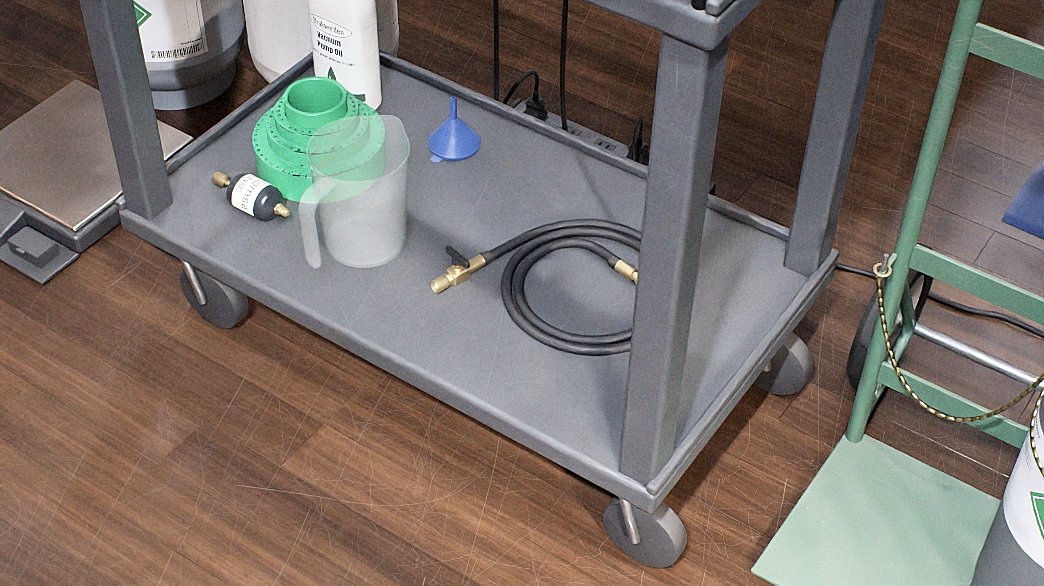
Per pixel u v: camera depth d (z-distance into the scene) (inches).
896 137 90.98
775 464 73.16
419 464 72.84
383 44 88.90
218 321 78.43
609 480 62.98
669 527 66.25
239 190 72.60
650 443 60.31
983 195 87.36
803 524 70.09
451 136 76.46
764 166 88.88
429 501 71.29
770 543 69.30
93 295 80.56
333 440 73.81
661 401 58.35
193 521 70.26
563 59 76.02
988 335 79.46
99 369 76.84
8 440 73.49
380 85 78.89
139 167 70.88
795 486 72.23
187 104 91.75
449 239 72.59
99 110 88.54
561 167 76.46
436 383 66.35
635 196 74.99
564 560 69.06
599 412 65.05
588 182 75.68
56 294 80.57
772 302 69.91
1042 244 84.49
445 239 72.58
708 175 51.52
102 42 66.10
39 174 84.44
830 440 74.27
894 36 98.33
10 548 69.02
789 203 86.60
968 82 94.96
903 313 71.42
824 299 81.17
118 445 73.38
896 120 92.14
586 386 66.09
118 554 68.89
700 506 71.31
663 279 53.97
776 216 85.80
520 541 69.75
